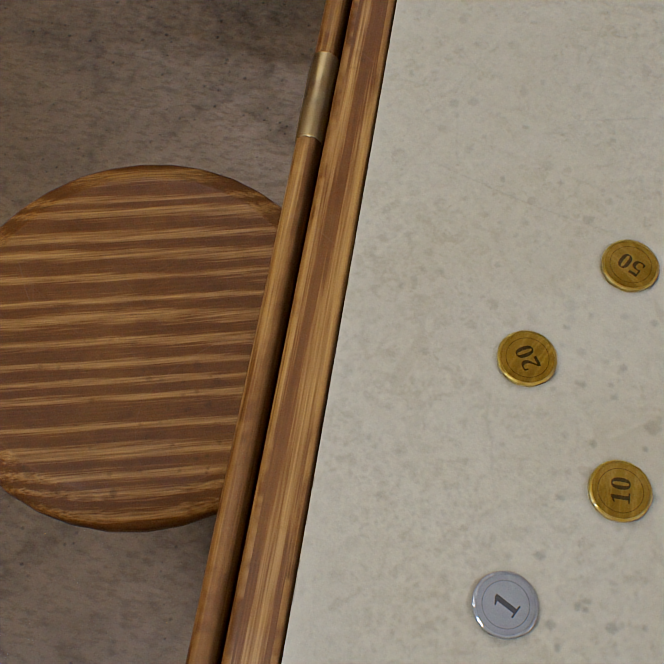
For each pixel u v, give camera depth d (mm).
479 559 373
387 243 429
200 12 1442
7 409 716
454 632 363
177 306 752
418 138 451
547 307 416
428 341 410
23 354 734
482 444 392
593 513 381
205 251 770
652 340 410
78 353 735
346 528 378
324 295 419
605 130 453
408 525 379
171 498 692
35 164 1335
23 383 724
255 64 1404
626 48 472
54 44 1418
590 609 366
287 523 379
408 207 436
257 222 779
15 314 747
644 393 401
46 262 765
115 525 692
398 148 449
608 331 412
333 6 490
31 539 1128
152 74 1396
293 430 394
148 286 758
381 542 376
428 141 450
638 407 398
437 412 397
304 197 446
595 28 477
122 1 1450
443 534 377
